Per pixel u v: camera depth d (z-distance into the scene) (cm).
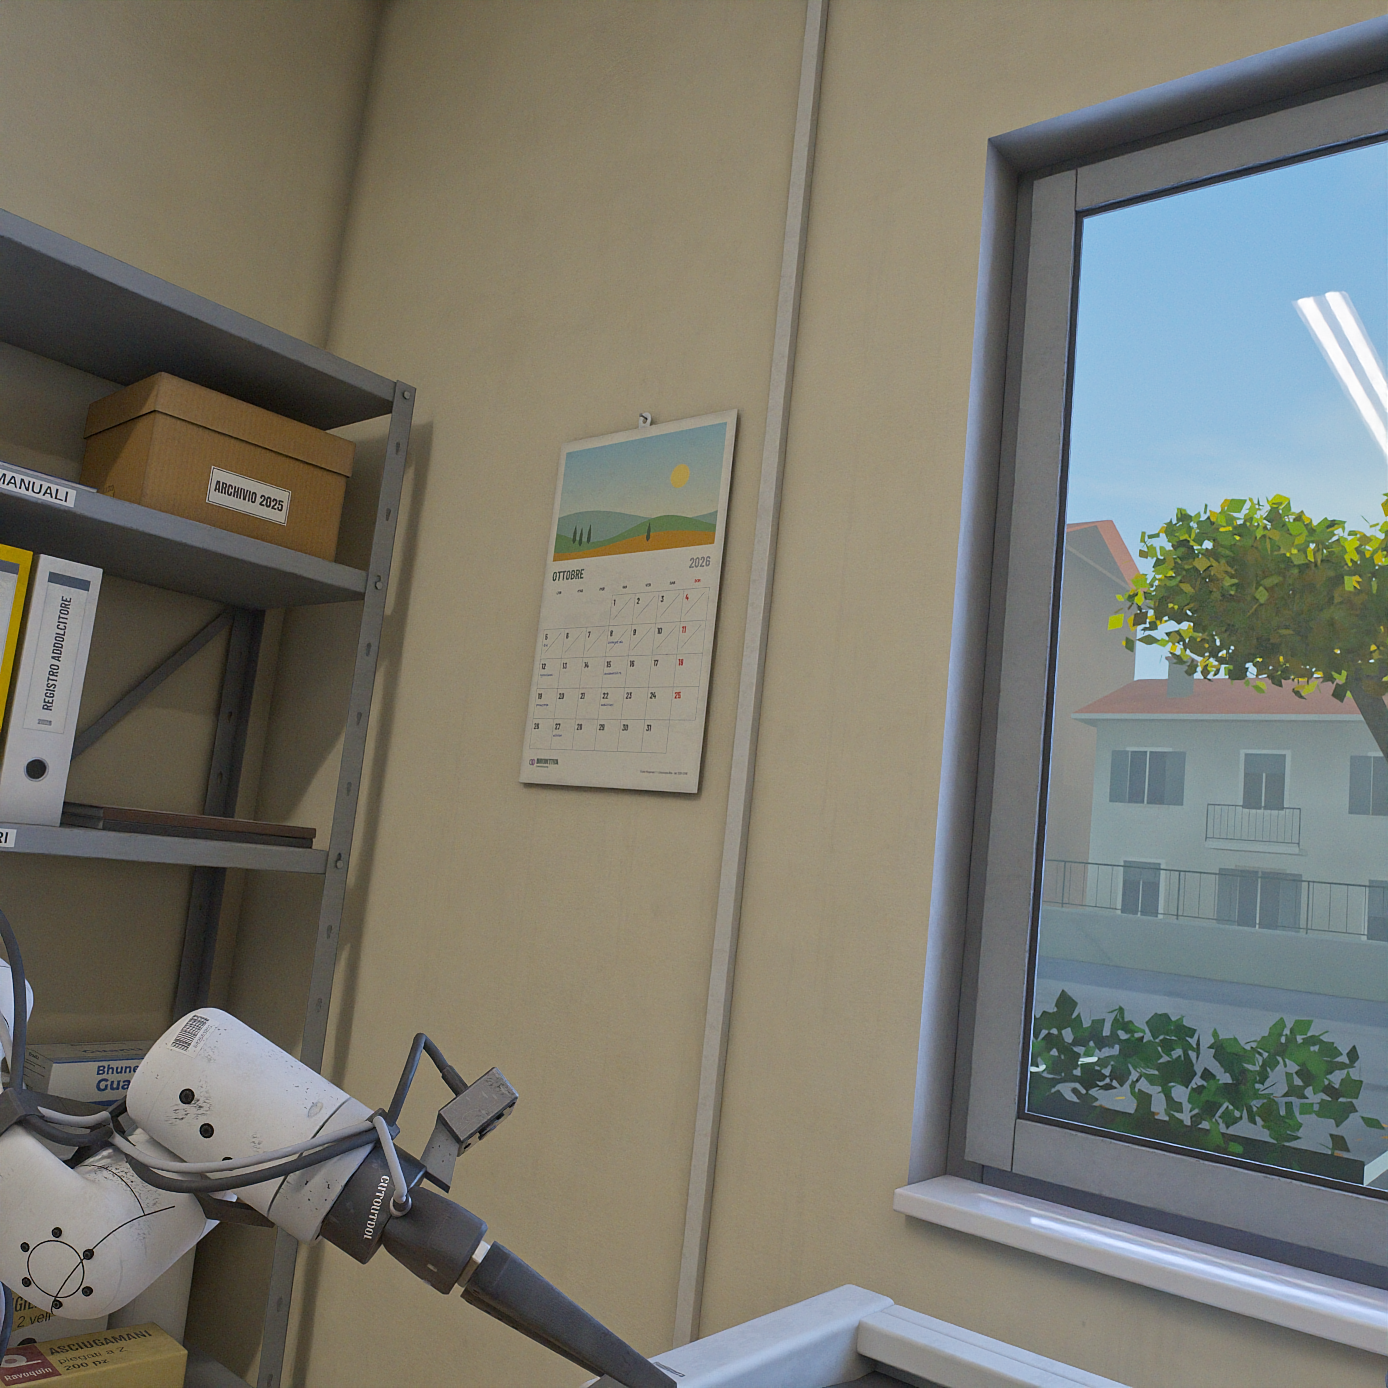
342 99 210.8
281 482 168.8
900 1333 91.0
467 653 169.0
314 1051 164.0
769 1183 123.2
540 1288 62.5
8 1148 60.0
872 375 132.2
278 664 200.6
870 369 132.5
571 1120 141.9
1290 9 108.6
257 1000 188.0
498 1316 65.2
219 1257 183.3
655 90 163.9
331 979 166.2
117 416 163.1
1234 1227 99.6
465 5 198.9
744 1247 123.8
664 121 161.6
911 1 137.6
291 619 200.3
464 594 171.7
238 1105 63.3
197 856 151.6
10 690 139.9
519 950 152.4
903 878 119.4
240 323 156.4
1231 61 111.5
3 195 167.6
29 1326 154.0
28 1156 60.0
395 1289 156.6
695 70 159.4
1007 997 115.8
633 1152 135.2
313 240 206.5
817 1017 123.0
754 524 139.5
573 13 179.1
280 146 201.5
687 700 139.9
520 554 165.3
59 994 173.5
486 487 172.7
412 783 172.0
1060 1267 103.1
